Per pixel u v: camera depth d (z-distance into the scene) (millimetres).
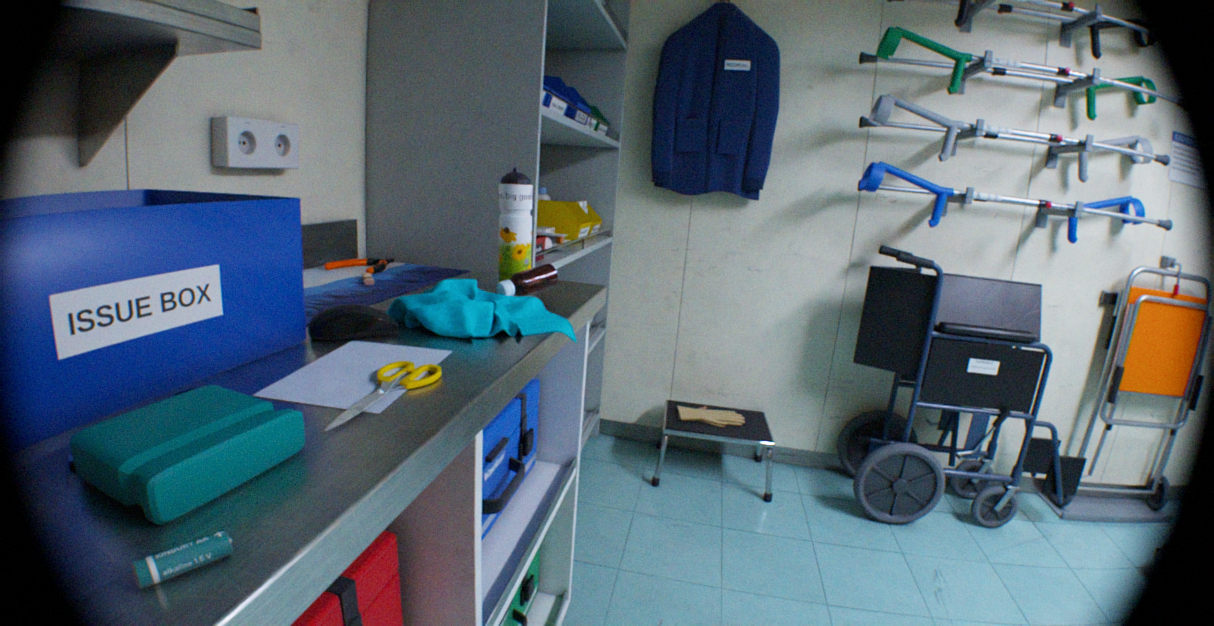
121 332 397
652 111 1945
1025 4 1663
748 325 2107
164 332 437
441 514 618
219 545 258
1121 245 1745
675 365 2204
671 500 1879
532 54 1084
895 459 1745
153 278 421
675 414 2051
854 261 1975
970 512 1863
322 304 786
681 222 2081
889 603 1407
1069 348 1859
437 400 490
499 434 917
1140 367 1707
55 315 341
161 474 276
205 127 791
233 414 354
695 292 2125
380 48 1149
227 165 805
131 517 280
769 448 1893
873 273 1775
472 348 642
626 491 1916
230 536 281
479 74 1115
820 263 2003
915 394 1727
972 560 1588
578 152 2066
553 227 1717
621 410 2295
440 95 1142
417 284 971
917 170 1864
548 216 1765
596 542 1628
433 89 1143
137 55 546
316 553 290
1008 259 1852
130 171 677
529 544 869
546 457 1178
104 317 381
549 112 1173
